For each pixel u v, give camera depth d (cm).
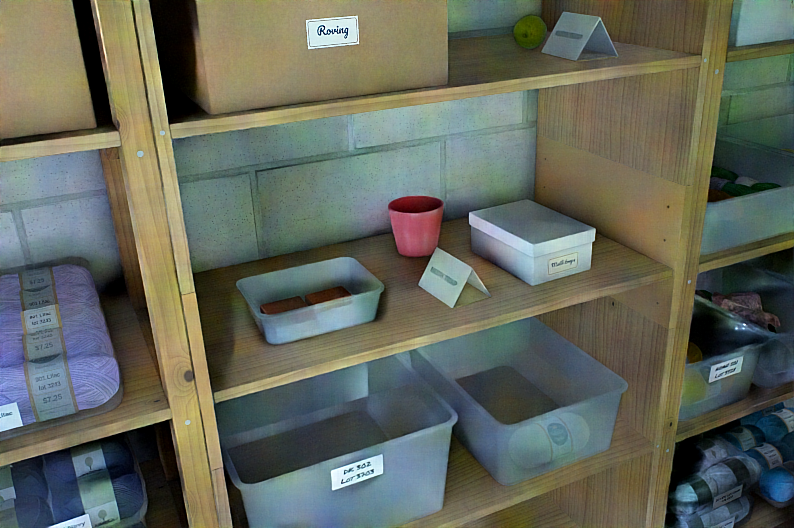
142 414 102.2
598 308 160.9
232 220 144.9
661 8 128.3
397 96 101.9
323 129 146.5
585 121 152.2
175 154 135.9
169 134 90.7
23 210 128.1
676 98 129.4
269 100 96.4
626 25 136.5
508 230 136.6
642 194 141.7
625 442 154.1
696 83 124.8
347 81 100.0
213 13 89.8
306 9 94.4
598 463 148.4
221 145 138.9
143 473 150.5
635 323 151.0
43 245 131.5
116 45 84.8
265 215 147.4
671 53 125.2
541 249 131.2
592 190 154.6
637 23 134.0
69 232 132.6
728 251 145.3
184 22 96.8
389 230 160.8
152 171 91.4
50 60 85.1
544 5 156.4
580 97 152.1
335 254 150.1
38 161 126.5
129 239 131.0
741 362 159.0
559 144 161.4
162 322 98.6
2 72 83.6
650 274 136.3
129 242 131.2
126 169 90.1
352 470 123.3
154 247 94.7
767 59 191.5
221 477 110.9
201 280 140.9
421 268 142.3
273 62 94.9
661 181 136.6
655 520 162.8
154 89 88.2
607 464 149.0
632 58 122.0
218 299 133.2
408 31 101.3
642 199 142.0
